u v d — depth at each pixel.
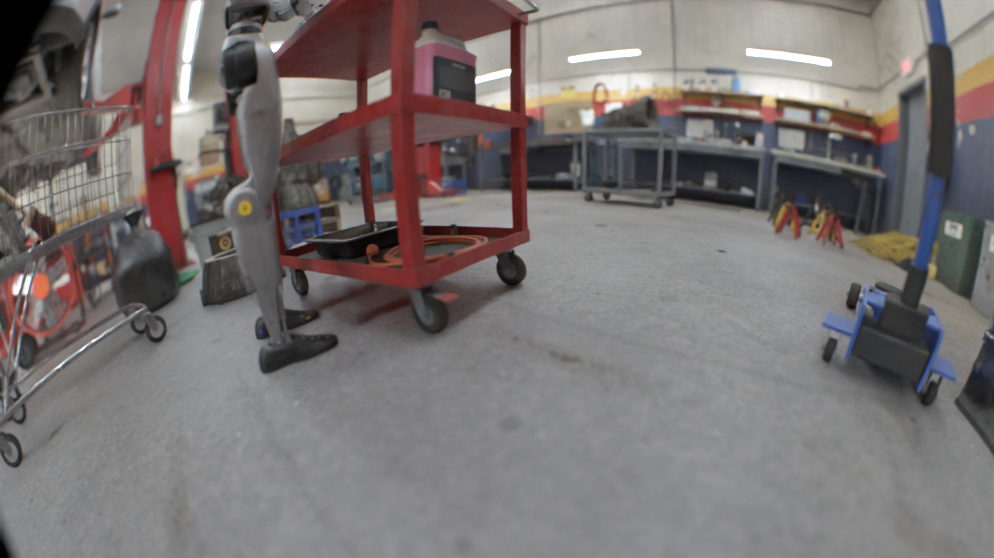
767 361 0.628
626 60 4.640
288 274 1.292
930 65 0.194
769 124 3.977
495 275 1.149
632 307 0.890
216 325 0.777
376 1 0.477
